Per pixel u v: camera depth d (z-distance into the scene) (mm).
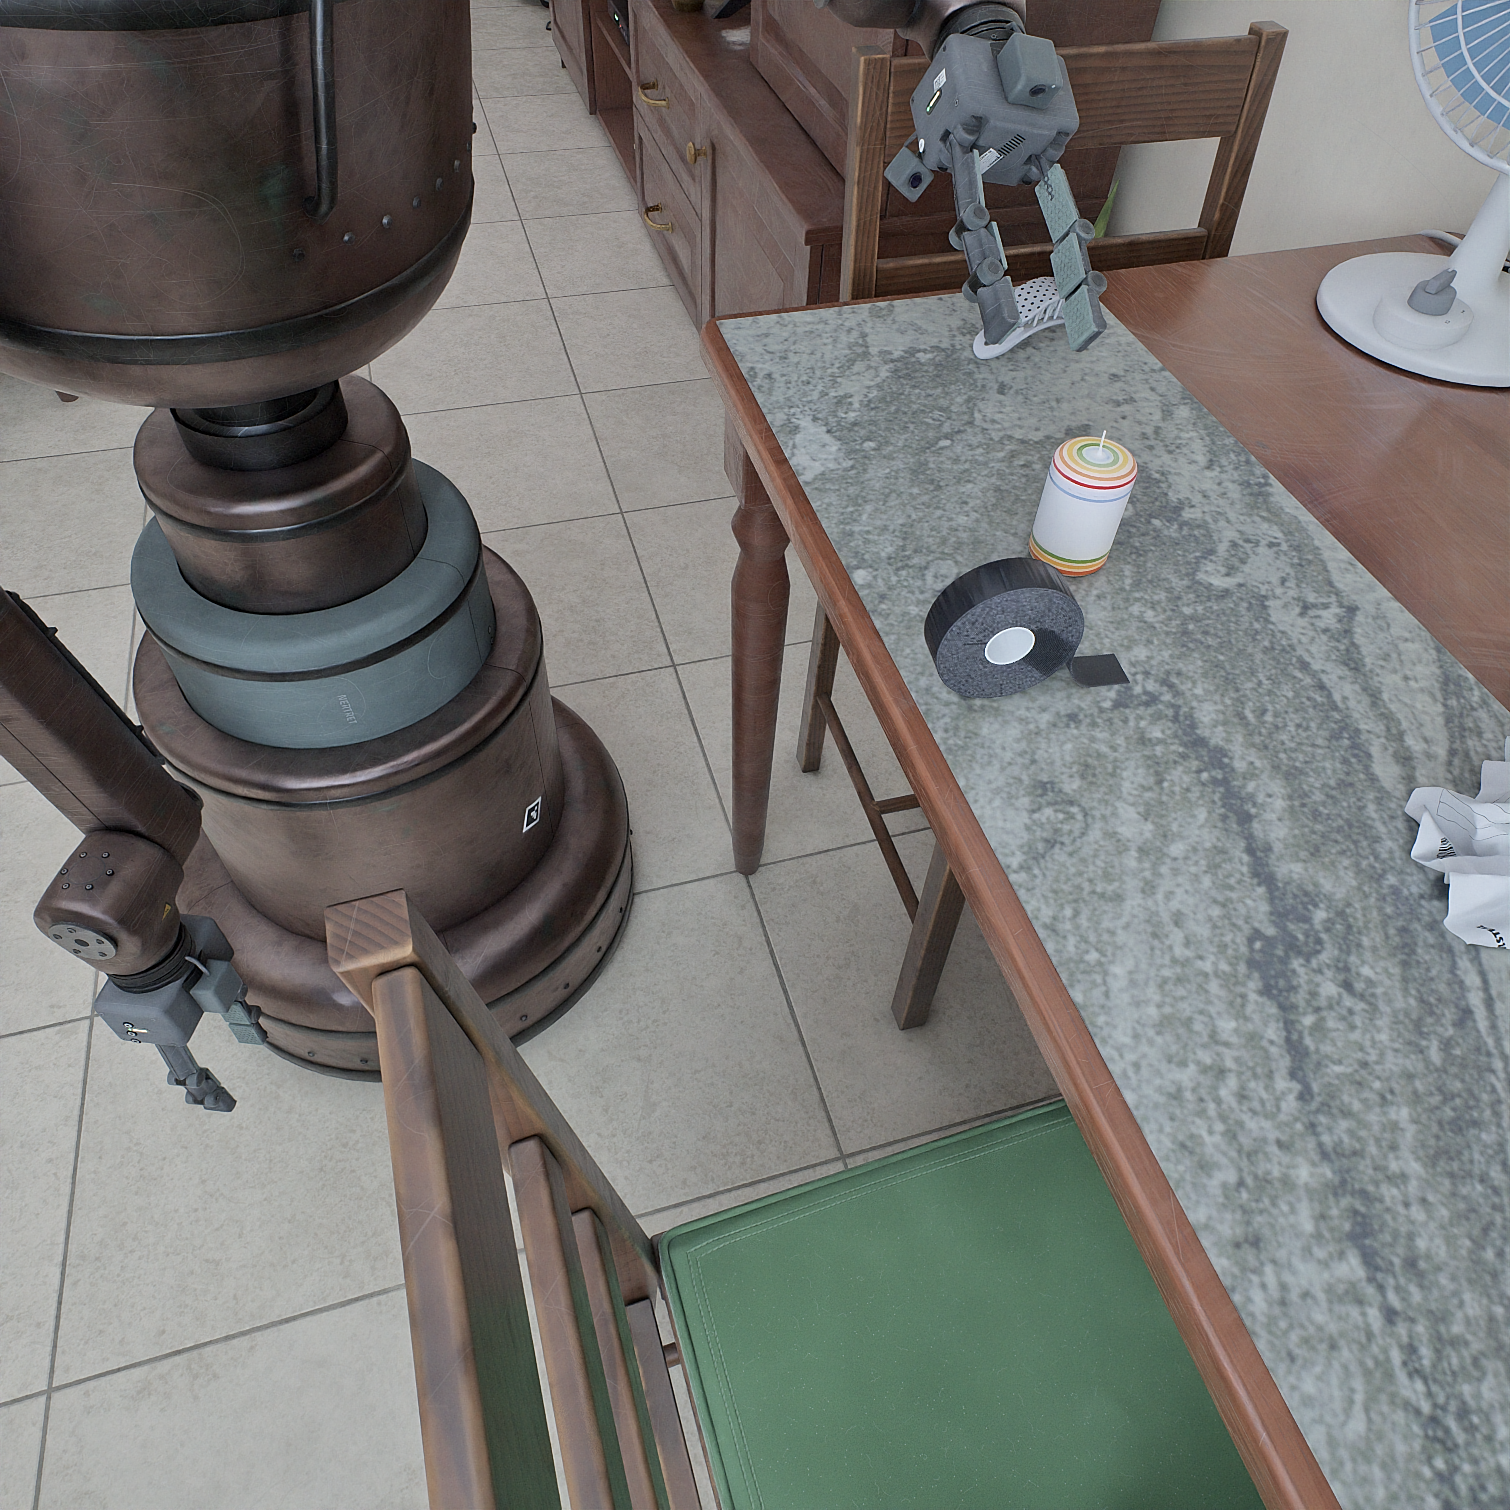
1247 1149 468
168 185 565
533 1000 1217
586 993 1336
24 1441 1021
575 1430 413
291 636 886
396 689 953
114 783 800
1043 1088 1279
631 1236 641
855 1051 1300
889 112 954
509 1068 446
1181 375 883
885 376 863
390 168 645
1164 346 913
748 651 1128
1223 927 540
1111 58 975
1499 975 529
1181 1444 650
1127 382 870
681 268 2299
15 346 635
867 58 921
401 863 1050
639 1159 1207
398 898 367
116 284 598
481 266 2534
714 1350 675
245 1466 1014
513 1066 455
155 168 557
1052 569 595
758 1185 1194
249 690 913
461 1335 287
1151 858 566
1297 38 1257
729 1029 1312
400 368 2239
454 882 1109
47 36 504
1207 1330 424
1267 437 829
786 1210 731
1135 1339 685
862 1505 624
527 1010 1222
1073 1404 663
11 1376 1055
